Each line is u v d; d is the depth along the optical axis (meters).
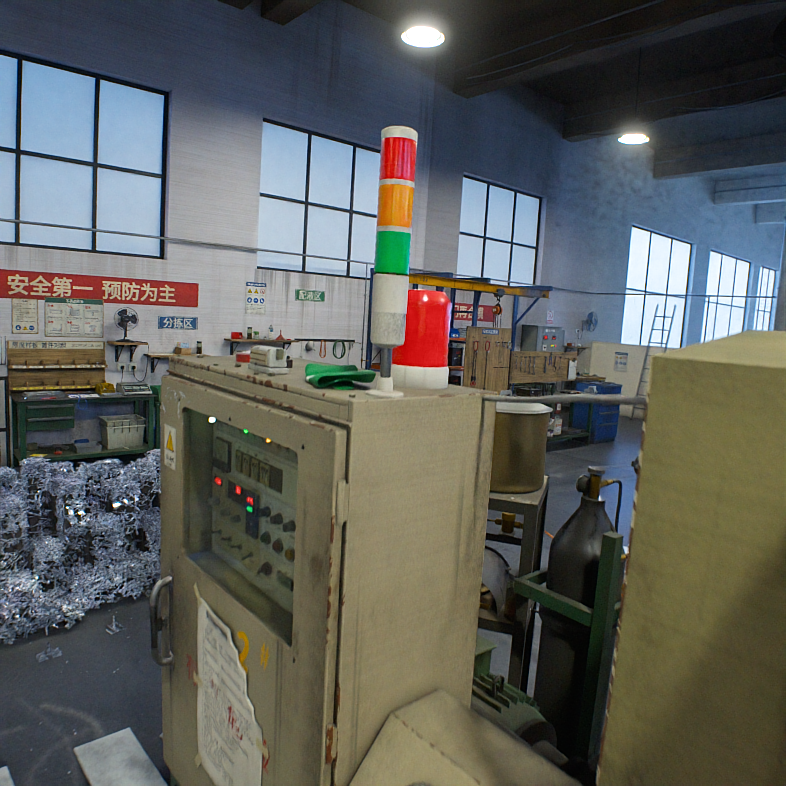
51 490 3.750
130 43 6.557
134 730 2.519
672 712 0.591
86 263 6.602
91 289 6.669
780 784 0.513
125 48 6.531
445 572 1.108
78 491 3.733
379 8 8.373
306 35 7.939
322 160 8.540
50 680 2.807
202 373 1.344
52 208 6.430
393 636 1.042
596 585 1.670
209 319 7.628
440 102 9.625
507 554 4.788
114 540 3.725
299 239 8.477
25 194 6.242
